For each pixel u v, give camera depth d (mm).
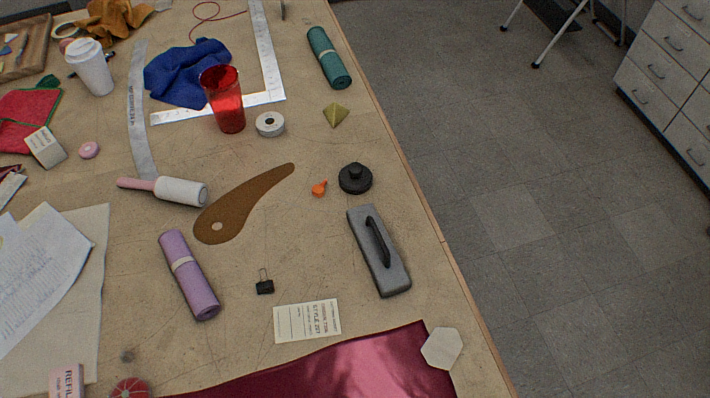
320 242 895
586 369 1601
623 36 2661
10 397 704
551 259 1874
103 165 1011
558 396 1546
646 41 2130
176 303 817
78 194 962
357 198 958
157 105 1128
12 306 802
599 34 2854
